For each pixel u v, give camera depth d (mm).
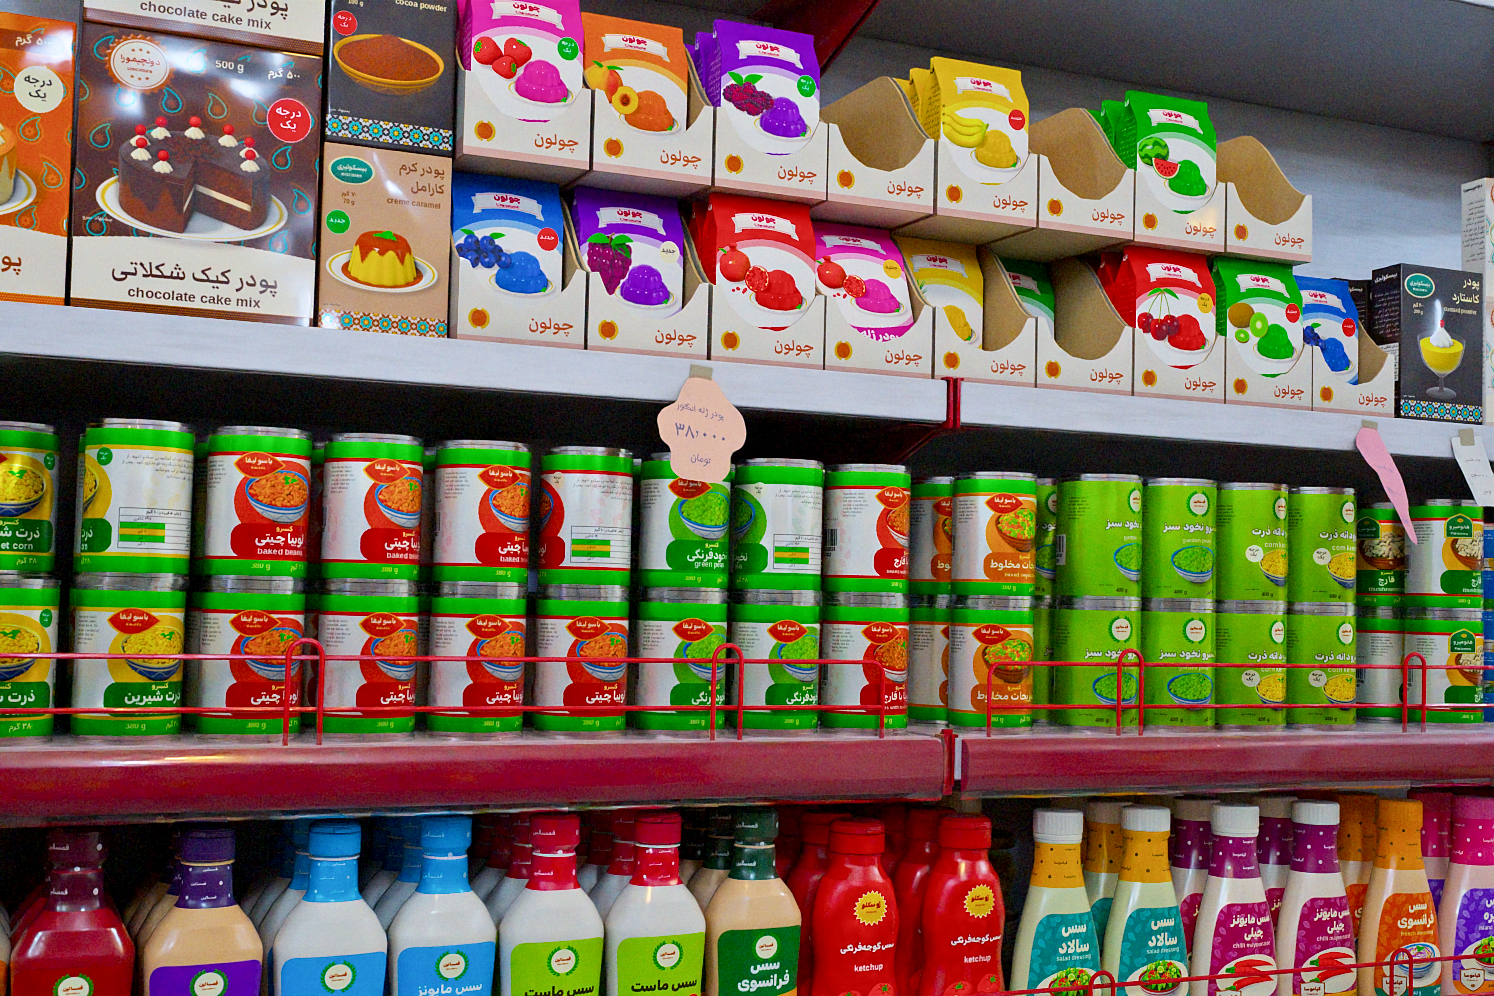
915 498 1543
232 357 1182
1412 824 1628
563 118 1303
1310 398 1584
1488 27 1732
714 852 1420
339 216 1251
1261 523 1564
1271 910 1629
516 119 1288
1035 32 1777
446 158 1286
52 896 1174
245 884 1520
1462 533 1662
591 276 1306
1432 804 1721
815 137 1389
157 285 1187
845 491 1411
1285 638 1576
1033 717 1565
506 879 1352
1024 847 1846
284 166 1225
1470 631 1659
